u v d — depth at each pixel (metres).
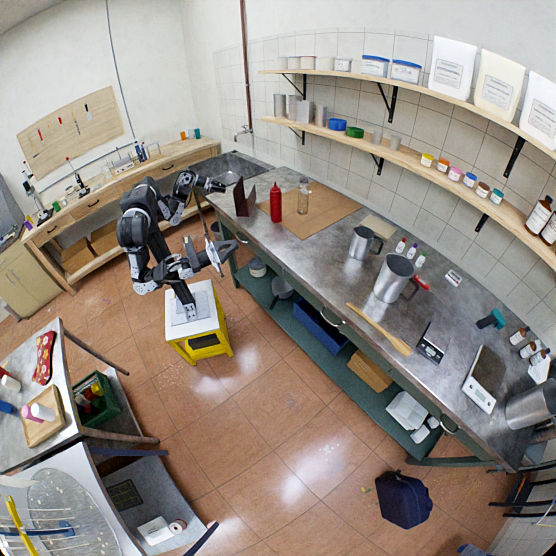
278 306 1.586
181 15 1.255
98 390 1.056
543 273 0.495
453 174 0.583
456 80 0.393
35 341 0.736
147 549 0.480
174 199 1.010
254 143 1.689
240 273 1.799
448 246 0.883
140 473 0.837
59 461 0.403
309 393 1.357
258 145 1.664
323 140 1.167
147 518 0.641
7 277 1.266
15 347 1.412
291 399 1.336
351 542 0.647
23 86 0.724
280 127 1.366
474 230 0.732
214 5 0.959
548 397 0.296
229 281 2.004
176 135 2.263
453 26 0.311
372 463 1.005
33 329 1.597
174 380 1.416
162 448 1.088
